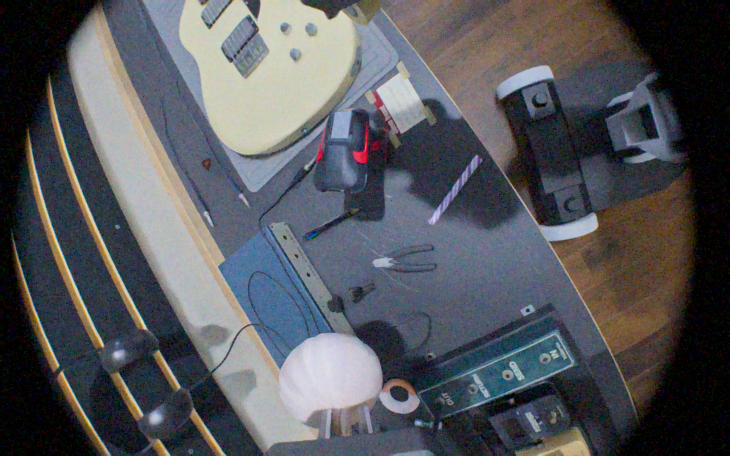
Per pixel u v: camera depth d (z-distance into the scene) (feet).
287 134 1.764
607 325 3.619
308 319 1.802
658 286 3.314
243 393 1.905
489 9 3.564
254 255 1.874
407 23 3.956
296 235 2.026
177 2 2.098
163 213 2.166
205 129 2.173
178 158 2.315
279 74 1.718
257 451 1.682
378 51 1.640
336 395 0.807
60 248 1.393
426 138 1.637
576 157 3.007
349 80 1.660
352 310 1.961
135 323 1.544
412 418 1.927
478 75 3.757
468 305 1.692
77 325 1.290
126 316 1.522
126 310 1.539
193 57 2.107
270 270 1.847
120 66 2.405
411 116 1.645
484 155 1.546
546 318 1.443
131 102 2.320
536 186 3.292
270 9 1.674
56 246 1.414
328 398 0.804
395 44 1.613
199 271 2.162
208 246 2.234
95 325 1.365
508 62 3.602
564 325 1.428
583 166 3.037
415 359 1.856
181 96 2.202
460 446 1.717
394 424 1.983
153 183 2.228
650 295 3.367
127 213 1.915
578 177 3.014
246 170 2.076
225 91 1.871
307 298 1.781
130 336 1.217
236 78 1.827
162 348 1.593
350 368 0.836
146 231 1.970
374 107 1.711
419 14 3.880
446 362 1.679
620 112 2.250
